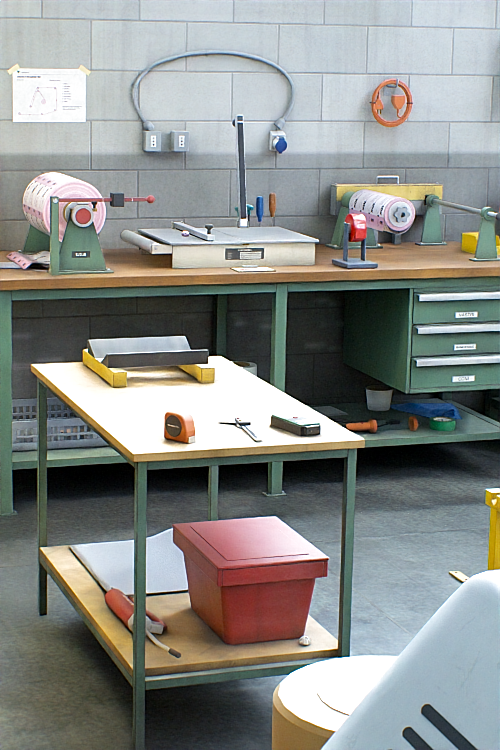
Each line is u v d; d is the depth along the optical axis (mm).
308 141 7349
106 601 4720
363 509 6589
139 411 4594
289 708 2499
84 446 6685
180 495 6730
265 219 7354
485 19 7508
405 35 7401
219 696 4715
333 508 6593
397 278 6717
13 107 6911
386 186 7418
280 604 4481
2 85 6881
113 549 5238
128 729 4481
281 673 4401
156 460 4162
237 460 4247
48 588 5587
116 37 6994
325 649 4461
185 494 6746
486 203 7680
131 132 7090
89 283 6316
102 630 4570
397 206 6878
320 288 6646
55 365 5189
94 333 7204
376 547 6107
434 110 7512
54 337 7151
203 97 7161
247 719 4562
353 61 7346
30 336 7117
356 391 7650
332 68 7321
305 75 7288
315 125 7346
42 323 7123
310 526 6348
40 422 5206
